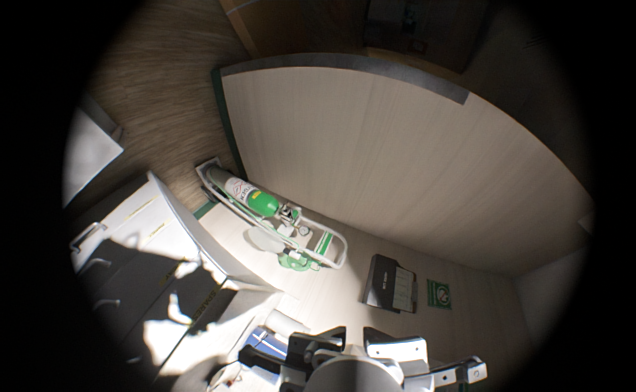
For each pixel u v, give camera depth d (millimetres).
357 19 1383
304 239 666
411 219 548
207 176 592
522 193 227
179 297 103
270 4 354
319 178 619
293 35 635
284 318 316
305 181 674
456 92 211
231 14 279
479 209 357
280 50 635
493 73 879
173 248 153
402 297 455
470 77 1427
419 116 297
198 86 394
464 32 1100
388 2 1137
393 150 396
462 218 418
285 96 410
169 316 77
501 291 402
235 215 688
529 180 194
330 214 778
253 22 368
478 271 548
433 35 1360
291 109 439
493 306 346
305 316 387
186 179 523
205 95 451
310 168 600
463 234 461
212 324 88
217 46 355
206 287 132
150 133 280
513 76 575
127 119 174
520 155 187
